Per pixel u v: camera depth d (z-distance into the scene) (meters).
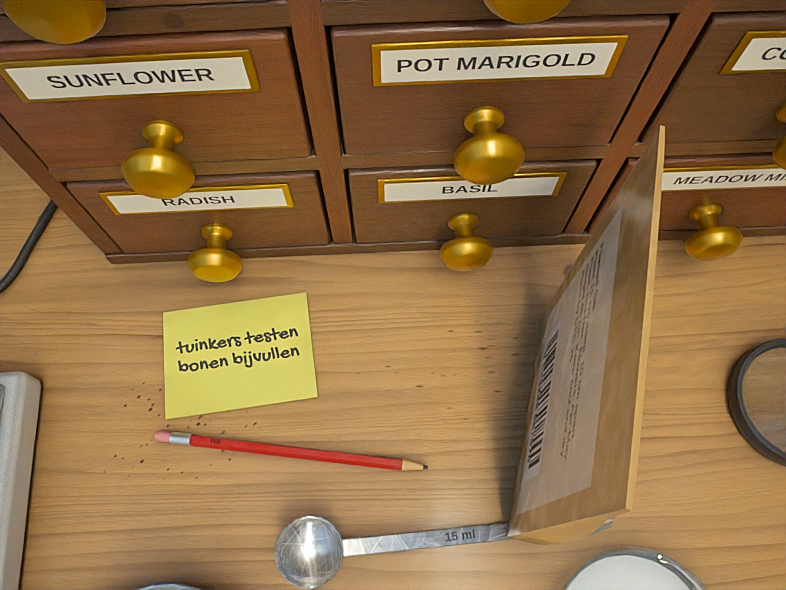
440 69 0.285
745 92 0.310
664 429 0.413
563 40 0.272
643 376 0.214
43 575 0.384
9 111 0.299
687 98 0.313
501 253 0.461
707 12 0.264
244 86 0.289
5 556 0.365
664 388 0.423
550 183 0.379
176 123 0.314
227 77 0.283
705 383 0.424
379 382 0.426
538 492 0.327
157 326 0.442
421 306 0.446
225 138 0.327
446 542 0.381
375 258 0.460
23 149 0.331
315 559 0.384
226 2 0.251
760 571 0.381
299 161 0.353
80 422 0.418
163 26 0.259
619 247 0.276
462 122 0.324
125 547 0.389
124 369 0.431
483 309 0.445
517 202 0.402
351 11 0.256
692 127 0.335
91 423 0.418
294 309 0.445
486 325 0.441
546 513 0.299
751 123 0.334
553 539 0.335
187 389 0.424
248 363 0.431
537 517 0.316
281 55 0.275
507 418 0.417
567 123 0.328
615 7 0.260
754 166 0.372
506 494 0.399
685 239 0.464
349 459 0.401
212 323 0.441
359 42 0.270
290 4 0.252
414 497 0.399
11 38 0.260
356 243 0.449
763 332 0.437
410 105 0.310
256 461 0.408
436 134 0.332
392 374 0.428
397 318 0.443
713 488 0.399
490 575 0.382
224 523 0.394
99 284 0.455
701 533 0.389
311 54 0.278
